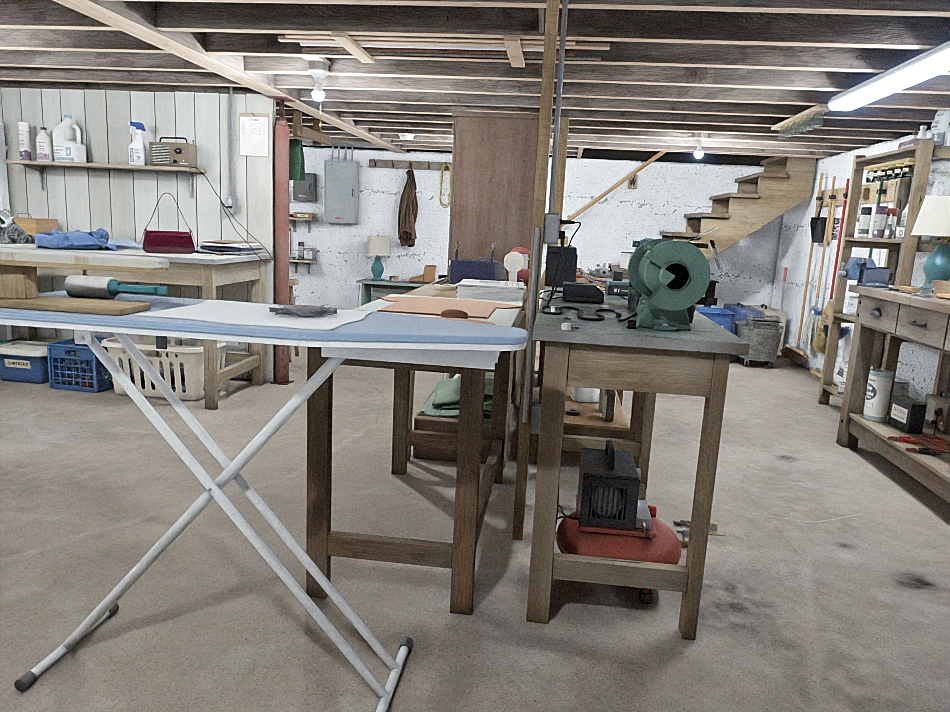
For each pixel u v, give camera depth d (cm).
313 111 483.9
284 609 200.4
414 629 194.0
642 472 308.1
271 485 291.1
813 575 237.2
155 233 396.4
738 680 178.9
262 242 449.6
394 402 305.1
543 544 195.6
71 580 209.6
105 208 458.1
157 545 165.6
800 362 610.7
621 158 726.7
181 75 411.1
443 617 200.7
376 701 164.2
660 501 295.8
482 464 329.9
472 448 193.0
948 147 373.8
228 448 333.5
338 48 307.3
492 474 260.2
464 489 195.4
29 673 162.7
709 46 300.3
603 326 193.5
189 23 285.0
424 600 209.1
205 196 448.5
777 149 604.9
